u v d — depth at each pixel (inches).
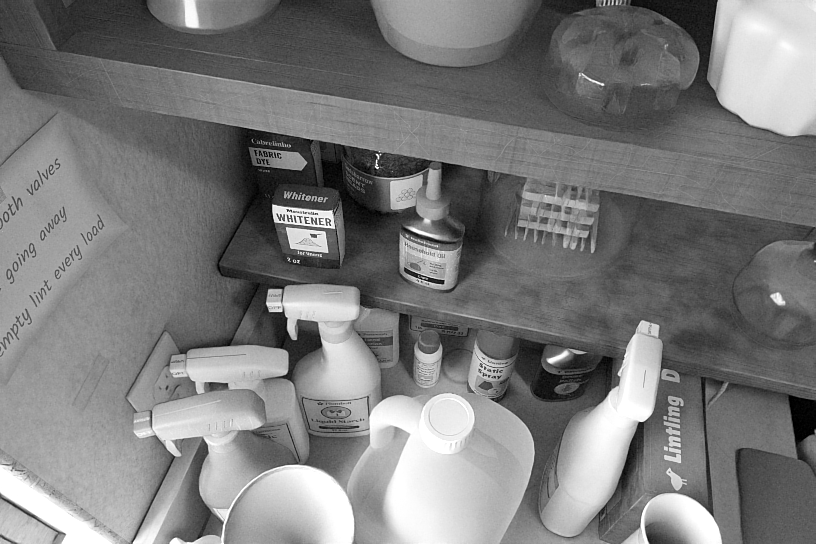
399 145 12.13
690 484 21.94
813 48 9.35
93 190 16.58
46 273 15.45
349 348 23.75
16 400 15.39
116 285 18.55
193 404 18.79
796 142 10.90
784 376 21.76
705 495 21.70
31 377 15.75
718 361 22.10
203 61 12.22
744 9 9.94
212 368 21.35
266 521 20.47
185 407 18.74
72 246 16.16
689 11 13.61
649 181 11.33
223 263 24.62
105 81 12.71
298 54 12.41
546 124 11.13
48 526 22.29
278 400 24.24
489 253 25.10
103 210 17.01
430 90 11.72
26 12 11.78
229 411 18.80
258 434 24.86
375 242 25.40
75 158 15.66
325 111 11.91
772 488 27.87
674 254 25.18
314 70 12.07
